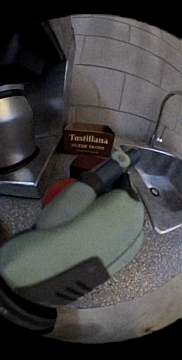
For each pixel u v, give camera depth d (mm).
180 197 448
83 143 278
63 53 93
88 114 442
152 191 459
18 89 90
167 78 251
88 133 258
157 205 178
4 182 124
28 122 139
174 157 497
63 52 89
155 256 101
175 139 536
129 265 95
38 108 230
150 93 348
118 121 473
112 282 76
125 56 205
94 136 264
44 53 64
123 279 79
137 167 532
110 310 299
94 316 242
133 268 91
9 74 54
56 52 72
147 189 214
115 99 390
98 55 213
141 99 380
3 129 100
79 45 157
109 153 300
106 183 58
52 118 261
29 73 80
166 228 135
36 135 290
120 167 63
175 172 511
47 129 283
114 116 454
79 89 348
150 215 158
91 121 468
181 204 404
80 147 286
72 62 181
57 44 50
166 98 287
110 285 73
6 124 100
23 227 117
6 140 114
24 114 121
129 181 61
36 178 140
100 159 193
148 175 573
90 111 431
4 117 91
